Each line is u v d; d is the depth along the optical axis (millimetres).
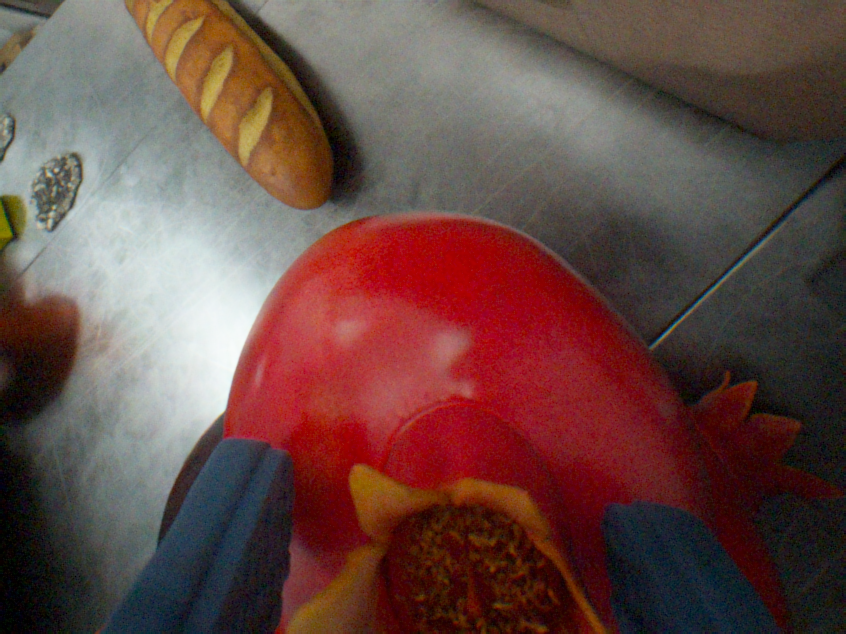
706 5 89
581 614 51
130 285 324
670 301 182
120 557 252
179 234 320
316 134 268
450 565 58
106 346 314
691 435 80
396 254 96
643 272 189
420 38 284
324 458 73
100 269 345
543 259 97
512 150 232
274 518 60
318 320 88
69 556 268
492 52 258
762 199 180
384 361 79
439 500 56
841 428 149
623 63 198
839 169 172
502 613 56
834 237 166
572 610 54
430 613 57
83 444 293
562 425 72
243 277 282
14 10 1604
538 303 86
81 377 315
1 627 272
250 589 53
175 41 328
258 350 93
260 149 261
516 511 51
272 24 355
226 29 324
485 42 262
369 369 79
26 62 536
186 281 302
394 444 71
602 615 61
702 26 101
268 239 283
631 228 196
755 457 136
